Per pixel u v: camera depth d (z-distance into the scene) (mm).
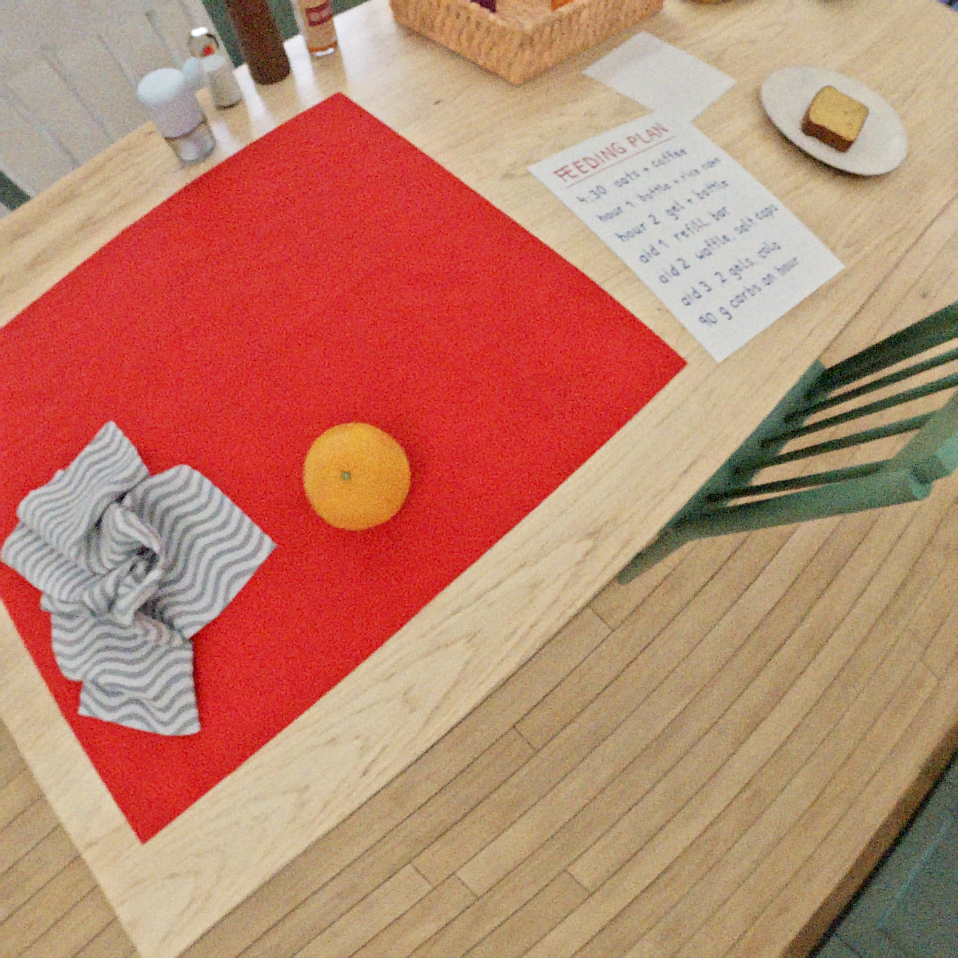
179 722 353
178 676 355
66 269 474
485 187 501
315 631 384
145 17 992
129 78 557
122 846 333
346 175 503
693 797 1015
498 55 522
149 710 360
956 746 1036
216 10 1075
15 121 969
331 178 502
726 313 465
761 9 622
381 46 571
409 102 538
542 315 459
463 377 441
